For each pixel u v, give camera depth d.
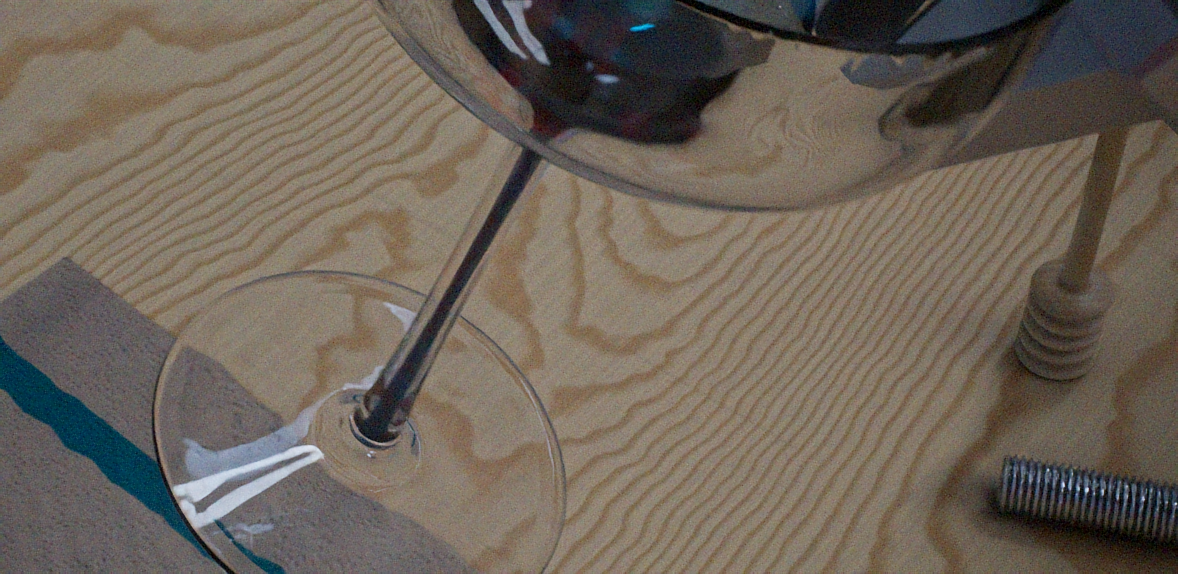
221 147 0.789
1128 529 0.696
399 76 0.809
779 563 0.697
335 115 0.798
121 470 0.712
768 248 0.767
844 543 0.701
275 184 0.780
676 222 0.773
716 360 0.740
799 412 0.729
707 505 0.709
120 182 0.779
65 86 0.804
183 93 0.803
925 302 0.755
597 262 0.762
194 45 0.816
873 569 0.696
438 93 0.805
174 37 0.818
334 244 0.765
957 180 0.785
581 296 0.754
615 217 0.774
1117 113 0.416
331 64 0.812
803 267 0.763
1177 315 0.753
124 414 0.724
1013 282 0.760
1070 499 0.696
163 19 0.823
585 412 0.728
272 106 0.800
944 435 0.725
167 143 0.789
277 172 0.783
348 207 0.774
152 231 0.767
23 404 0.725
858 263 0.764
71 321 0.744
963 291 0.758
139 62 0.811
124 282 0.755
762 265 0.763
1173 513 0.691
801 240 0.769
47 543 0.696
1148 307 0.755
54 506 0.704
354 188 0.779
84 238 0.765
